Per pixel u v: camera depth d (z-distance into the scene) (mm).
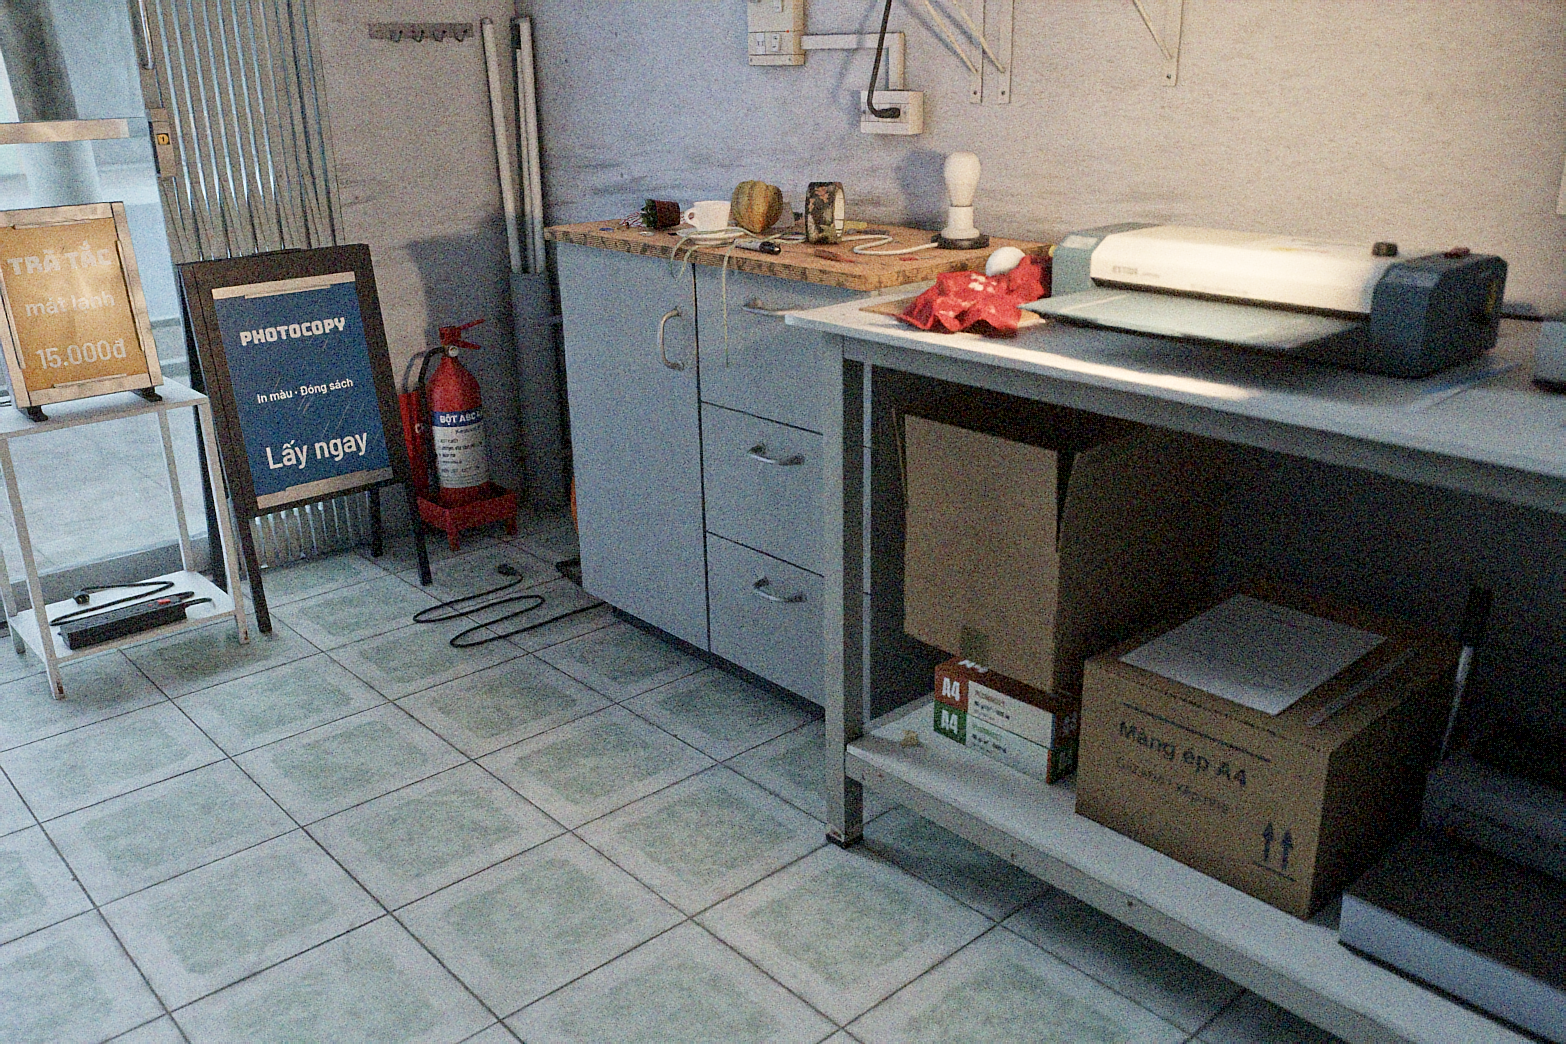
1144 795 1639
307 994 1697
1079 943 1764
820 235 2187
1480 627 1555
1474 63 1647
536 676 2553
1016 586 1702
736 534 2320
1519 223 1652
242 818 2095
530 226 3292
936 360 1604
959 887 1887
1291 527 1986
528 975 1724
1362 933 1434
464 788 2168
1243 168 1906
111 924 1843
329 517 3179
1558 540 1708
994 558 1719
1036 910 1833
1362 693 1562
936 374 1610
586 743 2301
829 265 1999
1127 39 1994
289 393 2753
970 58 2219
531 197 3261
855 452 1784
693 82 2762
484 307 3325
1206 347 1506
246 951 1782
